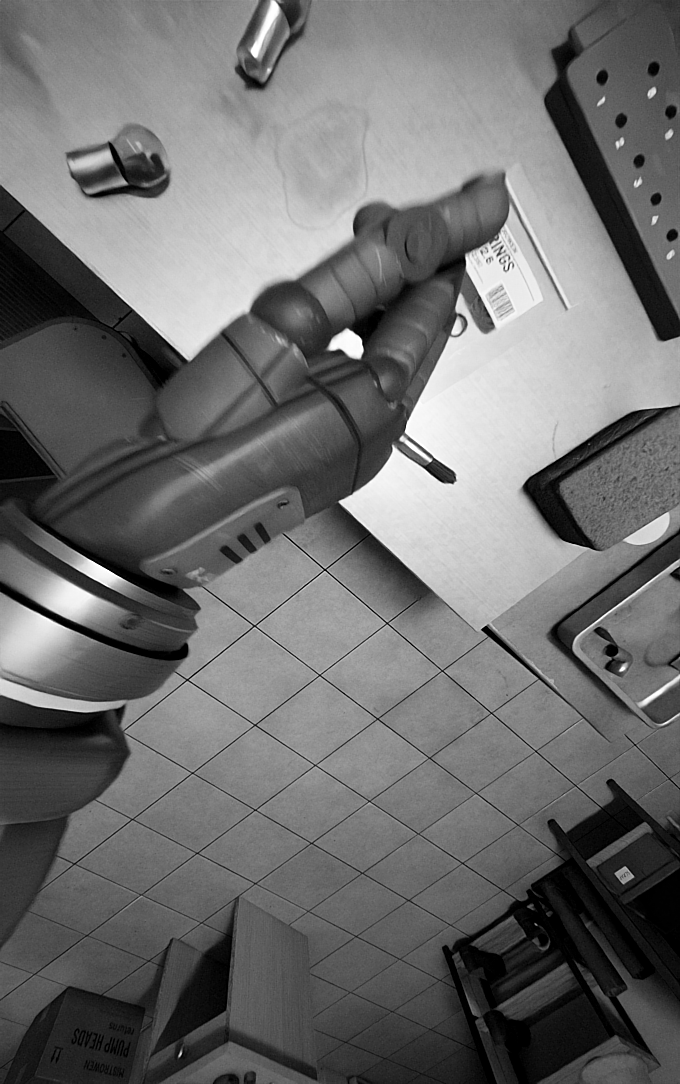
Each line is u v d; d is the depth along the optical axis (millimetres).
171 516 78
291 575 1159
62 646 68
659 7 184
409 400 102
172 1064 1161
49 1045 1372
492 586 278
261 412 78
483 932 1725
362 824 1466
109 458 78
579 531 243
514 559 274
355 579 1186
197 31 180
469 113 200
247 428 78
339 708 1310
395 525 257
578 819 1594
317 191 202
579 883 1579
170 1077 1112
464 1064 2003
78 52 177
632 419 243
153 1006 1612
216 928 1530
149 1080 1162
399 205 208
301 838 1451
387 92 194
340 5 183
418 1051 1923
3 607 65
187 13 178
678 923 1346
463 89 197
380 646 1261
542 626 425
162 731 1256
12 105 180
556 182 213
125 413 759
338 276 75
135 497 76
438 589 274
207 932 1530
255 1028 1202
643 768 1555
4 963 1455
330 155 198
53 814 82
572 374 243
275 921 1534
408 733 1372
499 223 79
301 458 83
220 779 1334
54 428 753
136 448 78
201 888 1462
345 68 190
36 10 172
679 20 200
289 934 1541
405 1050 1908
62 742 77
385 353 85
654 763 1556
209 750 1297
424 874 1579
